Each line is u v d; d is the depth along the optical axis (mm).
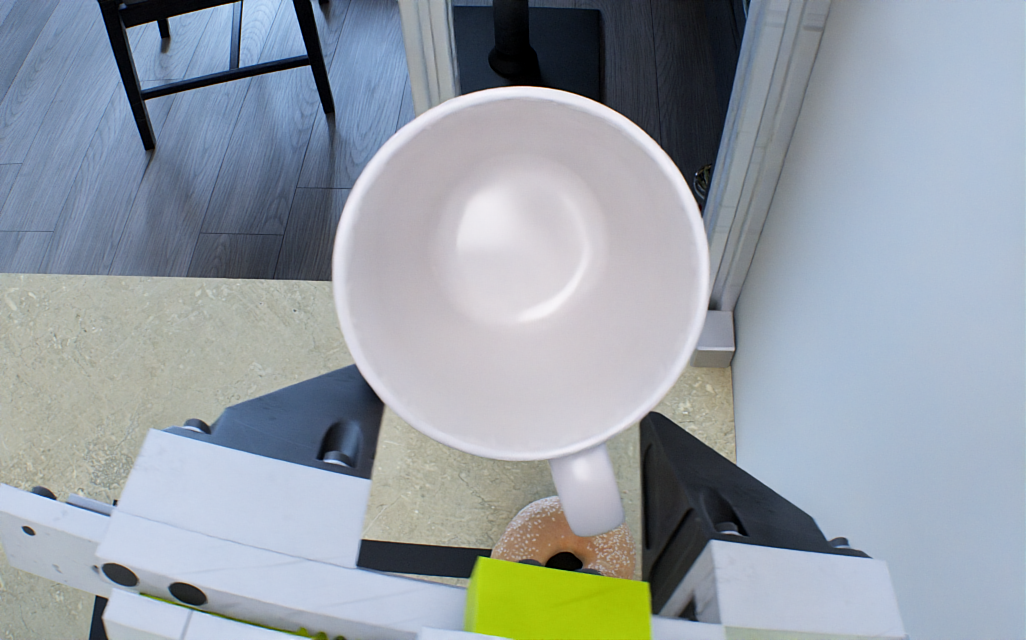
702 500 182
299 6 1647
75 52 2120
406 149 199
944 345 243
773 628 147
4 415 579
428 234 279
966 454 221
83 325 619
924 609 236
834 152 359
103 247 1756
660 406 568
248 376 591
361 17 2098
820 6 354
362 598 133
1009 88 196
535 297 286
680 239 204
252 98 1964
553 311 286
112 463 558
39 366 601
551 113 213
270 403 177
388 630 131
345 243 186
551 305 286
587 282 284
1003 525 193
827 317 368
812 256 394
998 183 206
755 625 146
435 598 137
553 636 124
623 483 541
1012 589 183
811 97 393
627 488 540
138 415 578
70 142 1934
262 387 587
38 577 513
